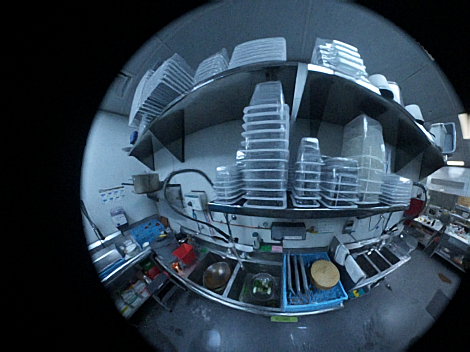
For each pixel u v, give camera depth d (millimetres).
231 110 435
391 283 555
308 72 167
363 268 703
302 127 571
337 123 523
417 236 962
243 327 411
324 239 813
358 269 373
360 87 159
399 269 682
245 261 841
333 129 556
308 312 335
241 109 444
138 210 512
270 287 708
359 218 706
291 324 498
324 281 430
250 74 201
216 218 809
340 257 573
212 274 679
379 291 560
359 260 817
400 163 487
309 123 559
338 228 775
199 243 898
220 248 870
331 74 153
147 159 549
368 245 788
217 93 263
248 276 867
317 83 229
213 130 588
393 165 567
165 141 405
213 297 362
